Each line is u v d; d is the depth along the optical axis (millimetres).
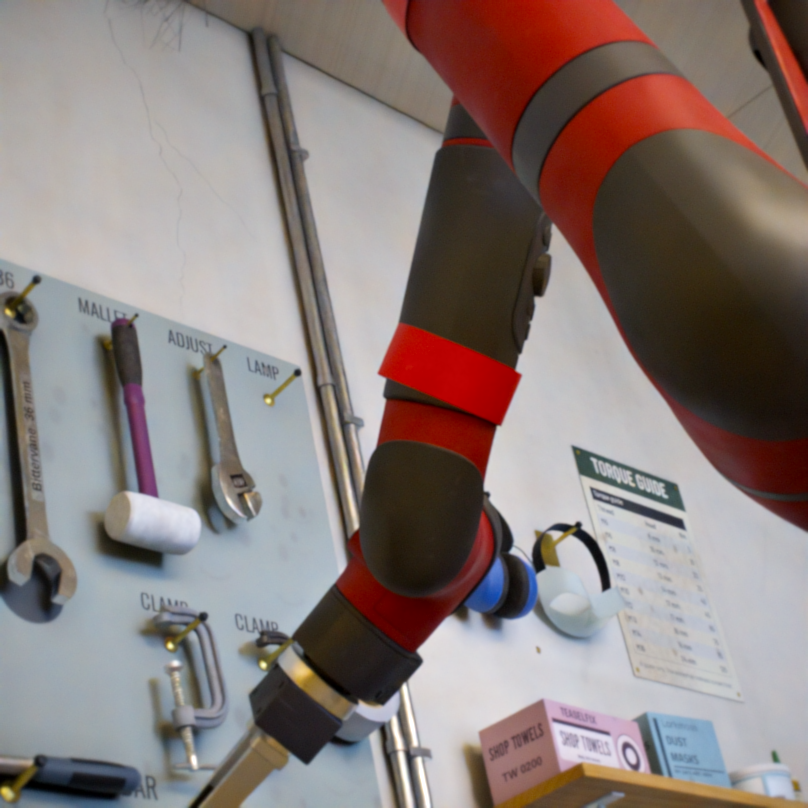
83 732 1828
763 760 2849
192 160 2549
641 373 3233
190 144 2566
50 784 1764
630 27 965
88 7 2556
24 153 2286
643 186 885
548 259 1220
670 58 3090
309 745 1322
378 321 2687
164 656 1965
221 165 2596
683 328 866
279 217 2637
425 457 1189
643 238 879
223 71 2730
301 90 2870
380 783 2166
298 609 2167
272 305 2510
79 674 1864
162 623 1939
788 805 2437
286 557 2201
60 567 1871
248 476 2150
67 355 2100
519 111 952
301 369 2483
